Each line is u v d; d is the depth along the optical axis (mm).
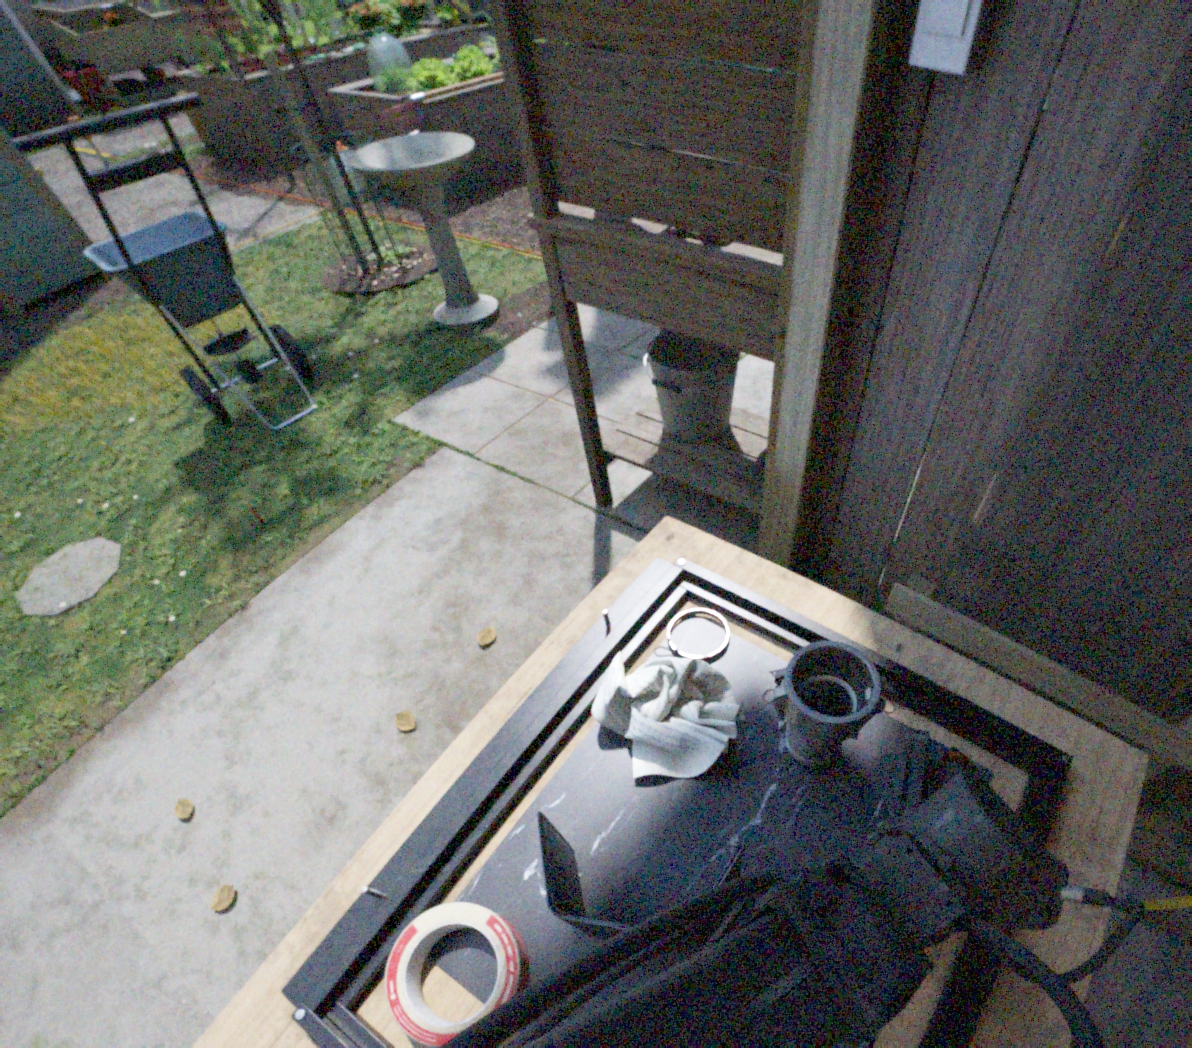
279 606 1572
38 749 1326
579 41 793
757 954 184
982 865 243
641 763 503
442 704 1421
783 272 763
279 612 1561
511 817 487
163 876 1180
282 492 1820
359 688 1438
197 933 1125
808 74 560
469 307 2317
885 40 535
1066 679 936
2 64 4087
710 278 992
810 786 506
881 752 524
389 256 2698
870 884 264
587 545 1696
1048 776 504
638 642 563
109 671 1452
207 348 1852
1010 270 682
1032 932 451
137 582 1616
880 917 234
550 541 1703
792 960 191
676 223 969
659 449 1607
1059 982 160
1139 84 487
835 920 221
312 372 2124
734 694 548
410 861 459
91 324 2451
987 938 220
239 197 3340
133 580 1620
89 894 1154
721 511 1778
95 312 2533
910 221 698
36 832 1217
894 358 867
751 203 878
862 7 493
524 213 3078
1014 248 660
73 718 1375
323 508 1746
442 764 509
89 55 4084
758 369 2204
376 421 2016
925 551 1154
